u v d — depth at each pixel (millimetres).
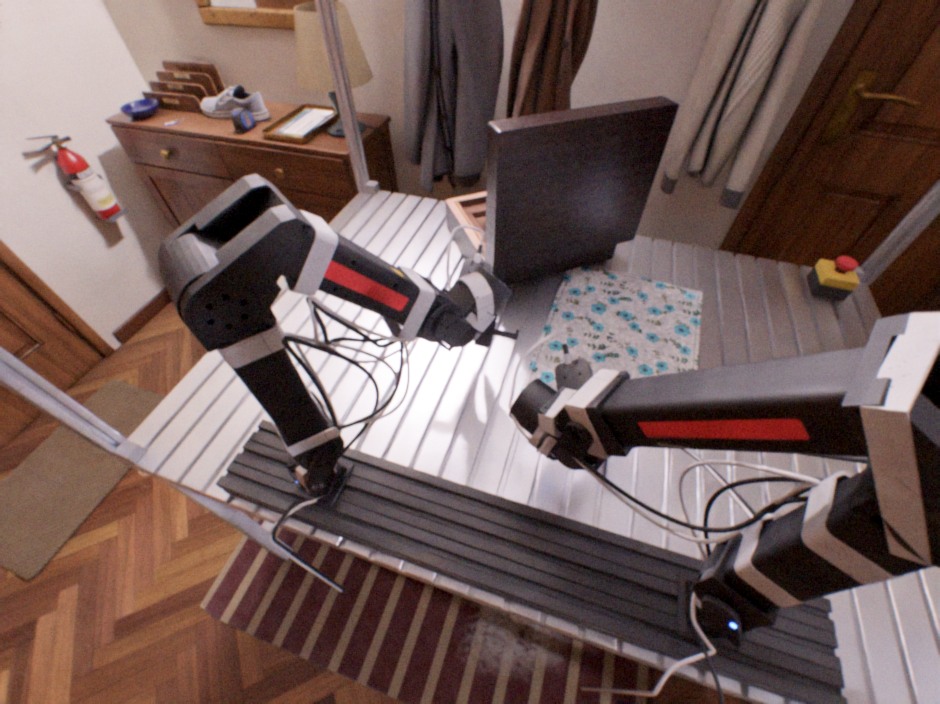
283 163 1332
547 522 568
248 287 302
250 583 1227
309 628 1153
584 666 1093
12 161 1340
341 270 366
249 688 1072
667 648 474
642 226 1445
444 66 1096
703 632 474
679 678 1078
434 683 1073
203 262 294
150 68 1607
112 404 1633
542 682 1072
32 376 523
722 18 926
